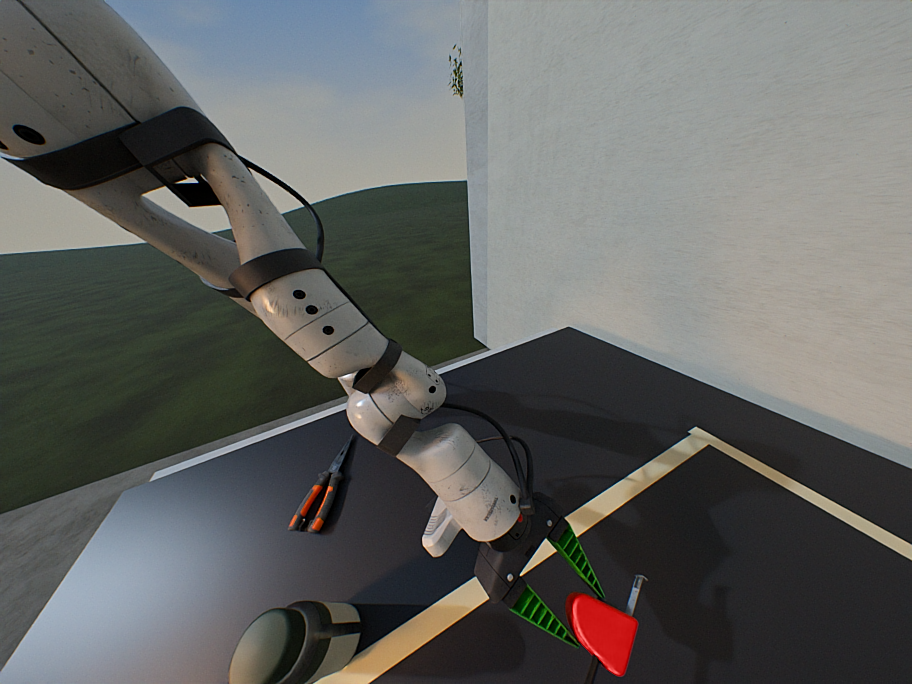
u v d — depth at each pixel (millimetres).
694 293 711
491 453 542
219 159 149
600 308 1001
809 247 511
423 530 431
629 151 718
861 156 430
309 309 175
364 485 514
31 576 1030
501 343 1870
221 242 234
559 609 331
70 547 1112
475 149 1297
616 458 498
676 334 793
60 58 113
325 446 614
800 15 430
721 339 696
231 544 449
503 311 1668
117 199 155
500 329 1800
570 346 855
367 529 443
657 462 481
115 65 122
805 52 438
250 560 424
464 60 1132
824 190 472
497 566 218
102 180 142
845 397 544
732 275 628
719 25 505
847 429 559
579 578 355
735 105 525
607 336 1023
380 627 337
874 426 525
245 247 165
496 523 211
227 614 368
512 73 947
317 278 184
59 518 1241
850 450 458
